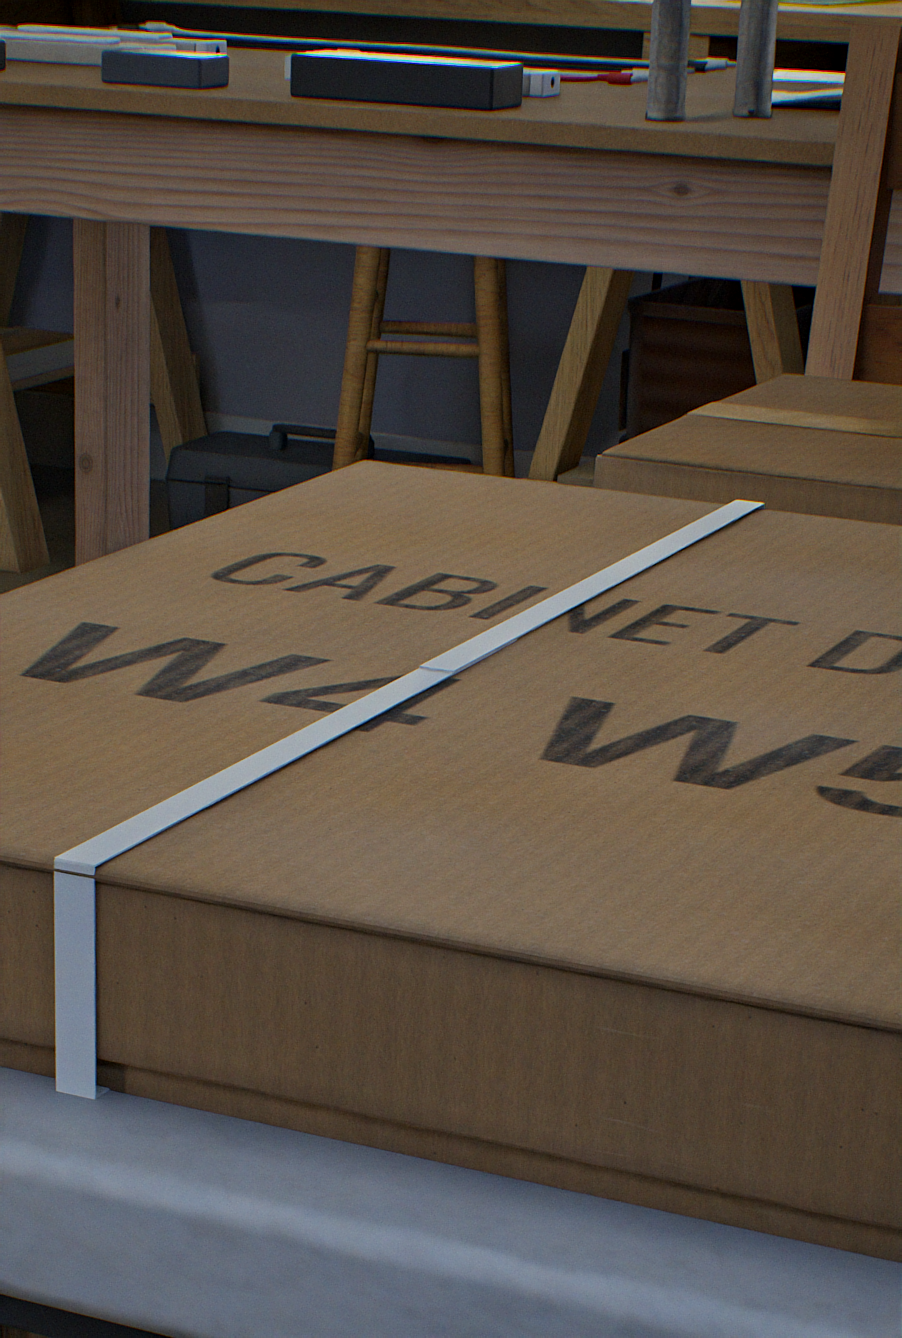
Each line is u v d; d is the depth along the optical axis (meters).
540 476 4.157
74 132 2.449
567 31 4.706
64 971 0.803
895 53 2.044
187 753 0.892
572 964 0.739
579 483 4.120
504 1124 0.762
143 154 2.429
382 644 1.015
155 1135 0.791
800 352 4.035
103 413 3.072
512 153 2.299
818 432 1.801
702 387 4.138
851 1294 0.718
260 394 5.122
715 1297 0.714
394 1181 0.769
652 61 2.251
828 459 1.723
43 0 4.776
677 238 2.265
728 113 2.344
